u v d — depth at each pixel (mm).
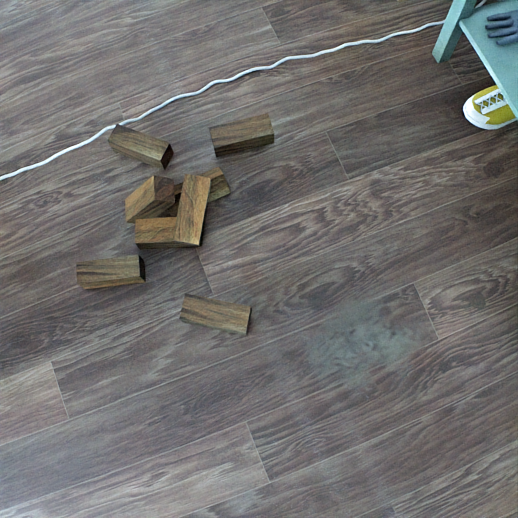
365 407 1217
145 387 1231
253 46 1445
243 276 1291
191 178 1214
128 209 1286
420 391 1223
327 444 1198
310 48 1442
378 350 1247
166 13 1478
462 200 1333
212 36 1455
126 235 1319
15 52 1457
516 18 1227
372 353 1246
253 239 1313
